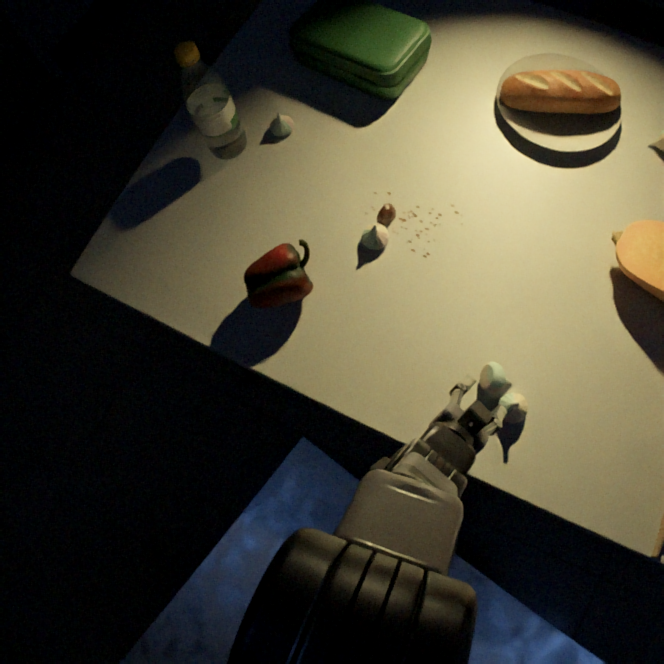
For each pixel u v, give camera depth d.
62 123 1.973
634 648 1.191
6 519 1.520
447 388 0.736
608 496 0.662
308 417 1.496
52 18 1.907
